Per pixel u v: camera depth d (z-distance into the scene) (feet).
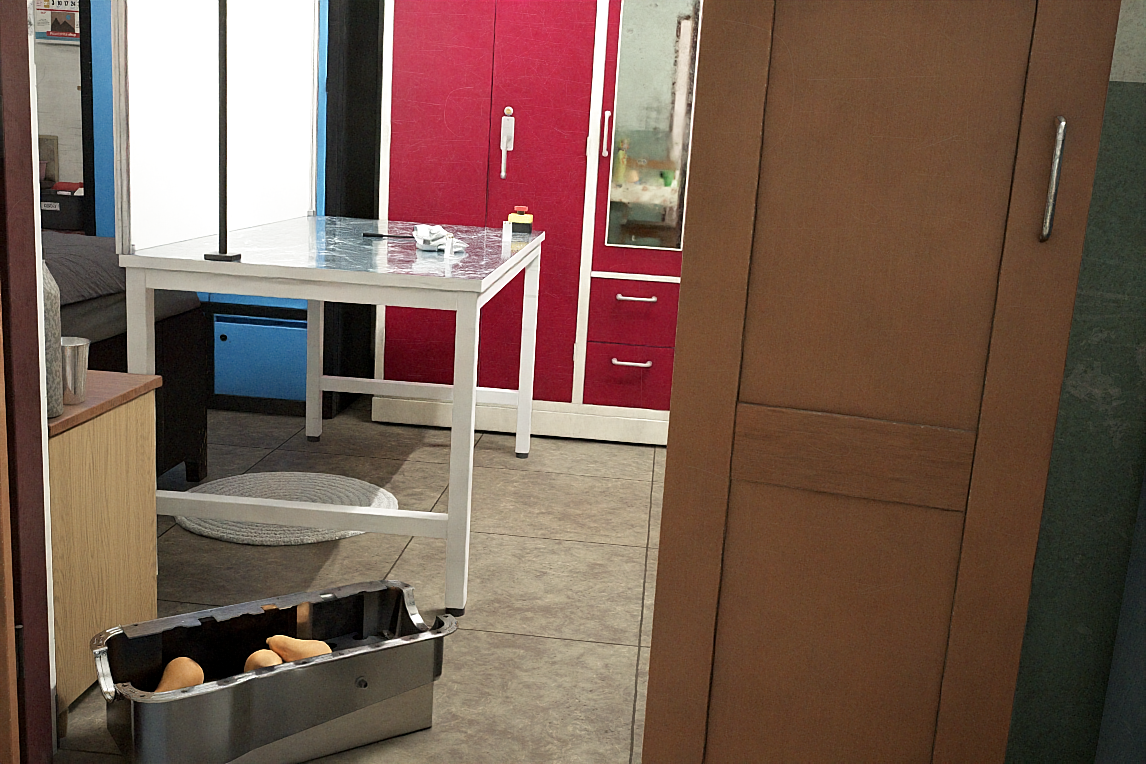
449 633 6.513
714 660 4.981
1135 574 4.737
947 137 4.325
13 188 5.125
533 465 12.150
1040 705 5.126
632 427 13.112
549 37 12.362
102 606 6.643
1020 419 4.402
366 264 8.134
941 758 4.732
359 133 13.654
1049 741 5.156
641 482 11.789
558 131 12.553
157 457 9.920
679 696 5.027
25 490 5.420
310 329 12.246
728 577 4.894
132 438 6.855
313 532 9.636
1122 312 4.754
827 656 4.828
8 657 5.323
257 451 12.013
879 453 4.586
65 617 6.227
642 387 13.042
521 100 12.521
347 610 7.136
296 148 11.525
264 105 10.496
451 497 8.046
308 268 7.753
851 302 4.538
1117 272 4.724
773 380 4.685
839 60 4.389
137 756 5.723
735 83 4.489
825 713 4.875
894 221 4.435
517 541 9.841
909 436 4.539
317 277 7.761
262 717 6.010
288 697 6.075
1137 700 4.624
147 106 8.097
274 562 9.026
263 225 10.626
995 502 4.485
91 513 6.424
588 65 12.385
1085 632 5.041
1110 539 4.949
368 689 6.358
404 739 6.533
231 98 9.674
